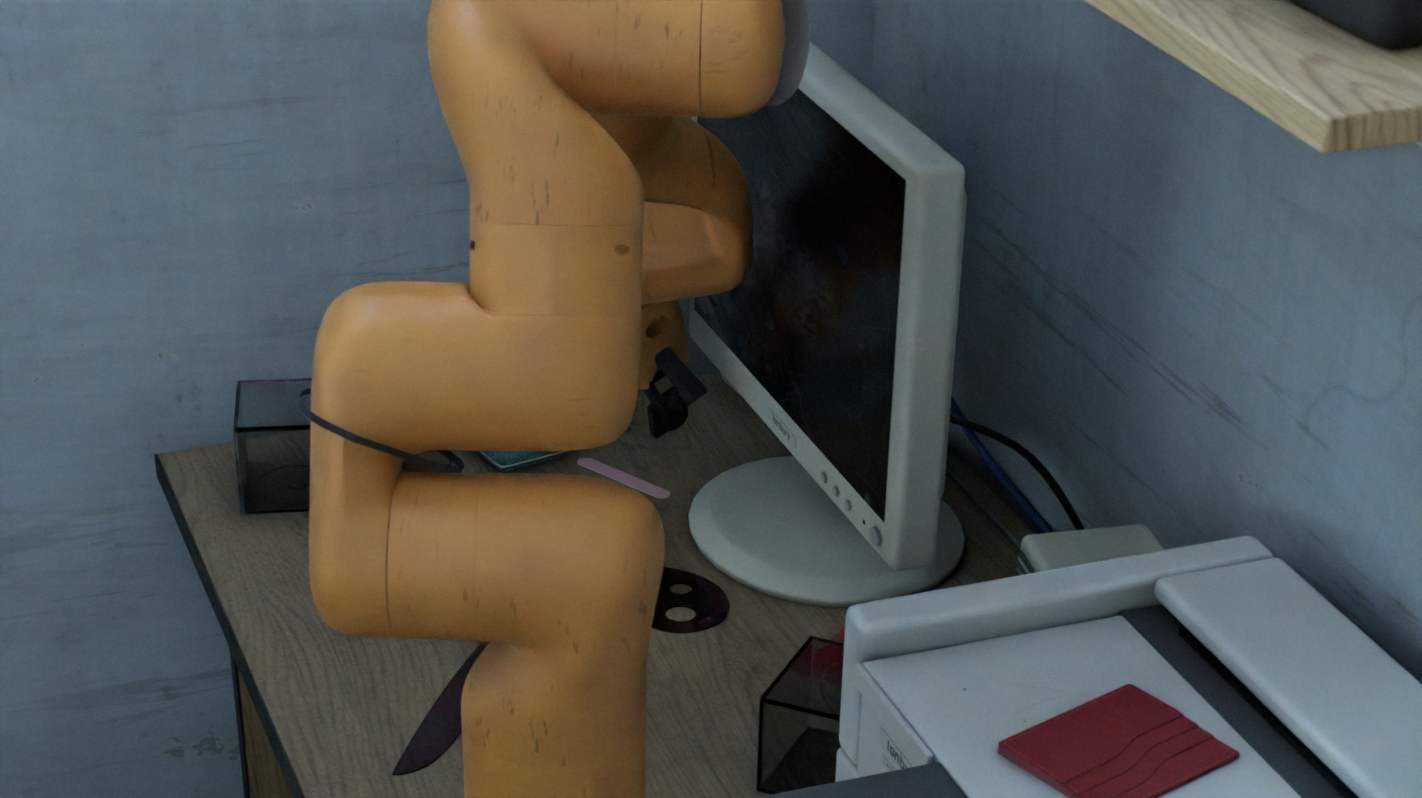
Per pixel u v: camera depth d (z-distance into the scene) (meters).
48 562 2.030
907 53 1.981
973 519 1.907
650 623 1.375
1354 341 1.485
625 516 1.337
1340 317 1.494
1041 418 1.880
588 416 1.324
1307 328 1.529
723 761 1.638
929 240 1.559
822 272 1.702
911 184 1.546
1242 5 1.160
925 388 1.615
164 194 1.904
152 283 1.937
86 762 2.139
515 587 1.324
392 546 1.324
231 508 1.906
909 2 1.961
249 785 2.134
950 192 1.546
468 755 1.415
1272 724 1.406
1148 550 1.626
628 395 1.340
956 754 1.383
